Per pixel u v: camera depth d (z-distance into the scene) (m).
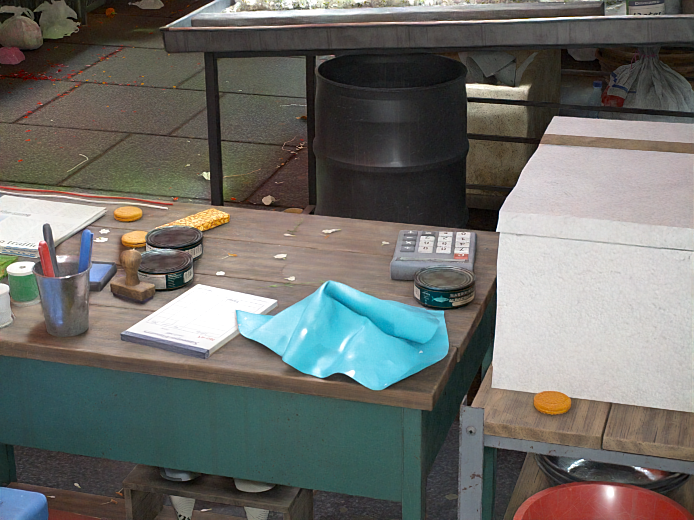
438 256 2.094
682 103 4.528
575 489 2.011
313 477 1.852
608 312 1.732
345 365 1.752
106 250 2.180
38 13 7.370
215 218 2.261
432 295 1.955
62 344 1.874
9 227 2.249
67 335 1.891
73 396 1.915
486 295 2.011
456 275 1.998
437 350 1.829
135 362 1.840
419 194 3.783
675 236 1.673
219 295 1.992
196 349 1.832
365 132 3.720
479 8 3.304
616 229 1.690
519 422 1.727
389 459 1.809
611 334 1.741
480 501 1.767
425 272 2.007
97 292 2.030
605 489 2.013
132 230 2.263
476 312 1.954
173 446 1.898
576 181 1.820
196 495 2.339
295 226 2.266
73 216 2.288
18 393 1.940
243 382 1.804
